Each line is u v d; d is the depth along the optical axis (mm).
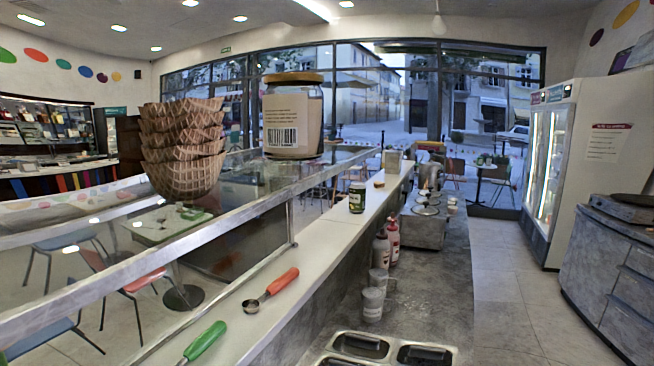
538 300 1977
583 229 1751
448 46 4716
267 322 506
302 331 645
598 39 2680
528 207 3244
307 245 851
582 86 1910
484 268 2657
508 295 2129
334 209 1172
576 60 3019
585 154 2011
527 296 2059
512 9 2926
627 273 1325
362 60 37603
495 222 3899
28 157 4169
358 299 921
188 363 368
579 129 1990
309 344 693
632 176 1922
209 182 267
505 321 1800
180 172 236
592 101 1906
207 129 249
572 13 2935
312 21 4209
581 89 1917
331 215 1104
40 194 2976
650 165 1875
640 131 1848
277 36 4683
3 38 3979
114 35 3996
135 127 2958
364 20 4069
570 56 3034
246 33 4900
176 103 219
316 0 3405
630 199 1530
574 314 1776
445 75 19379
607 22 2624
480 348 1574
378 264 1042
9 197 2799
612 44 2496
